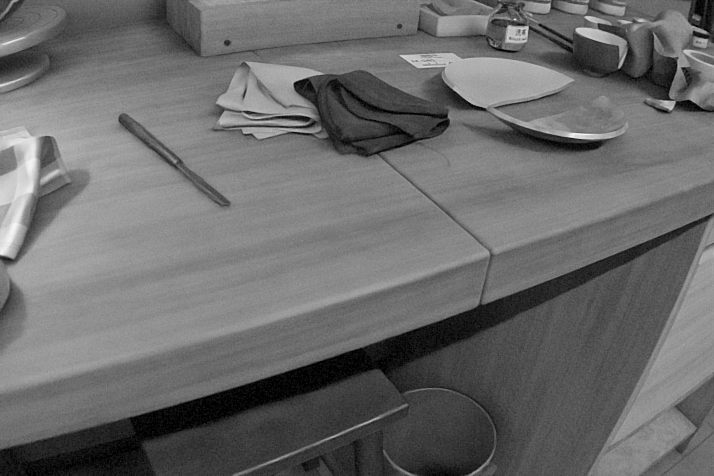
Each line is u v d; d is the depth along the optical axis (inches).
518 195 16.91
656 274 26.79
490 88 23.23
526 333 36.74
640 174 18.74
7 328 11.17
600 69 26.34
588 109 22.00
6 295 11.47
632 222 17.35
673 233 25.42
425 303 14.30
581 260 16.88
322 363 33.25
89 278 12.75
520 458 39.61
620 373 30.03
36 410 10.49
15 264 12.91
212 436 28.50
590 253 16.94
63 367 10.52
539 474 37.94
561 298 33.31
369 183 16.90
